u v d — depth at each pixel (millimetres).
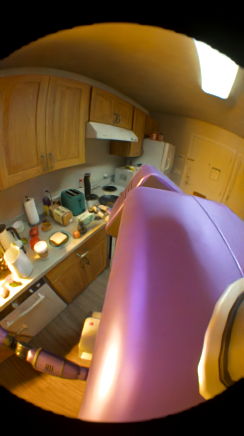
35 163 611
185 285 56
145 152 1759
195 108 1040
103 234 1186
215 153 1666
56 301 907
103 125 875
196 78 345
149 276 62
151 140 1596
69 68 408
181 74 382
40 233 897
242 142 1118
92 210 835
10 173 495
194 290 53
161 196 148
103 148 1493
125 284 62
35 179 928
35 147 557
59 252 775
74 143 780
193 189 2352
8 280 510
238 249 76
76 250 908
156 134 1535
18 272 499
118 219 319
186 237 89
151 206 125
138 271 67
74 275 1016
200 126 1551
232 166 1534
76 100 561
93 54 252
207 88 378
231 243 83
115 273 75
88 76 631
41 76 240
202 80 311
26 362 419
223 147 1484
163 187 250
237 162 1413
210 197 2176
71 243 853
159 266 67
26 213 959
